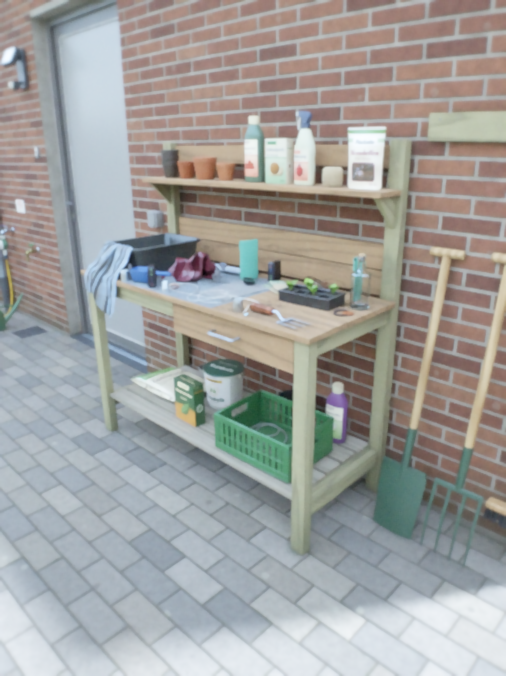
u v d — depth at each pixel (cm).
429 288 193.5
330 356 235.9
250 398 232.5
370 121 192.3
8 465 252.3
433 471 213.1
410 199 189.2
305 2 196.9
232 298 202.8
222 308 191.7
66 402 313.7
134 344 378.9
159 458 257.9
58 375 350.6
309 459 181.4
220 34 230.4
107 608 172.3
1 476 242.8
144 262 237.0
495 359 182.7
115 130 329.5
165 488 234.5
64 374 352.0
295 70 208.4
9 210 443.4
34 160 386.9
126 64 282.3
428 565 188.6
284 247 232.5
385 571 186.8
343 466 212.8
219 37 231.4
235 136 240.4
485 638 158.7
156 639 161.3
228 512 218.8
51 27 347.0
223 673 150.0
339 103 199.2
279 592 178.9
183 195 277.1
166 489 233.8
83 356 381.7
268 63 216.6
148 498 228.7
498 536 200.1
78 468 249.4
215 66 237.6
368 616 168.3
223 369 253.2
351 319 178.3
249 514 217.6
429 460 213.3
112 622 167.0
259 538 203.9
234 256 256.4
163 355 331.7
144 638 161.5
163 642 160.0
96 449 265.0
